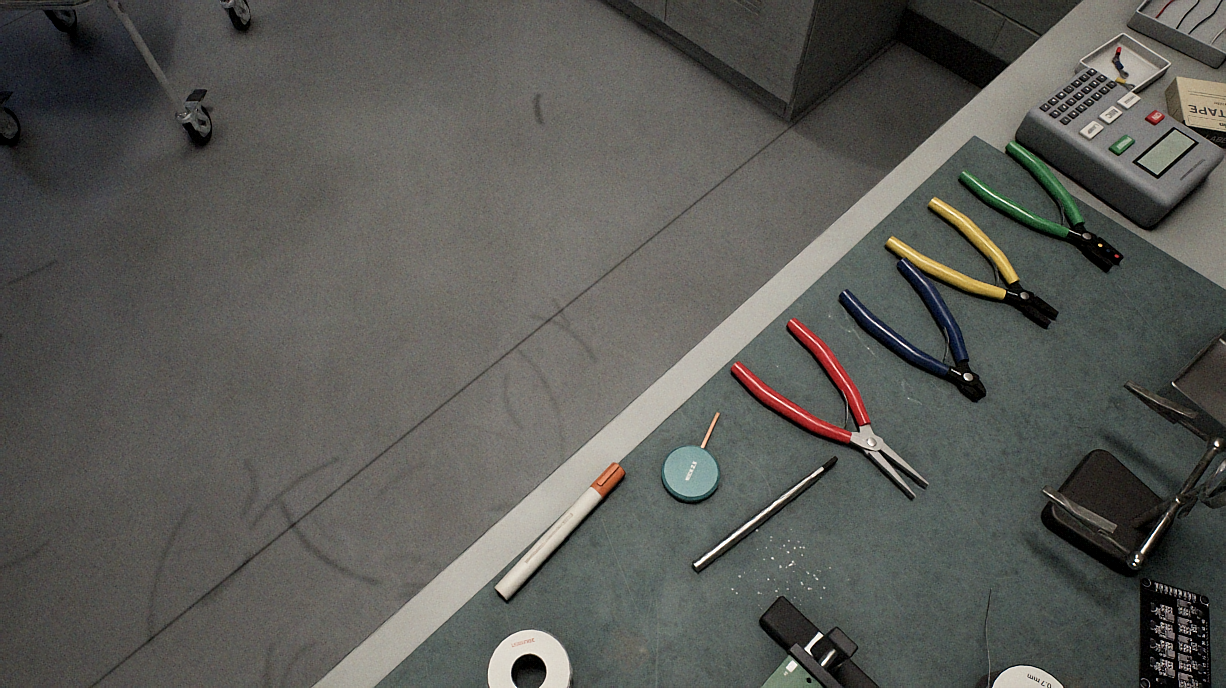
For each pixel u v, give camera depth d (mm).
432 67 2131
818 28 1787
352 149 1986
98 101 2082
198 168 1960
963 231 703
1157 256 696
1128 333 657
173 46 2186
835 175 1927
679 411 626
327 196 1910
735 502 588
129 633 1410
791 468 601
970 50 2025
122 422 1617
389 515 1514
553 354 1686
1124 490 573
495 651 509
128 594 1444
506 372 1666
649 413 627
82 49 2185
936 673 528
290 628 1412
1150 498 570
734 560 567
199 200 1908
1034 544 570
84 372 1676
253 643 1400
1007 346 652
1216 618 543
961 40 2026
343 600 1436
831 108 2040
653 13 2110
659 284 1773
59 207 1902
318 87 2098
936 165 753
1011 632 540
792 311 671
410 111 2050
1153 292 677
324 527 1503
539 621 547
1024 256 697
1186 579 556
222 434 1601
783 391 633
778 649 536
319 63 2144
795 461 604
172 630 1412
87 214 1891
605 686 526
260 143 1999
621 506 587
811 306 673
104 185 1936
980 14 1950
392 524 1505
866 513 583
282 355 1692
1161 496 587
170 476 1557
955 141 768
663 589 557
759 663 532
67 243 1848
